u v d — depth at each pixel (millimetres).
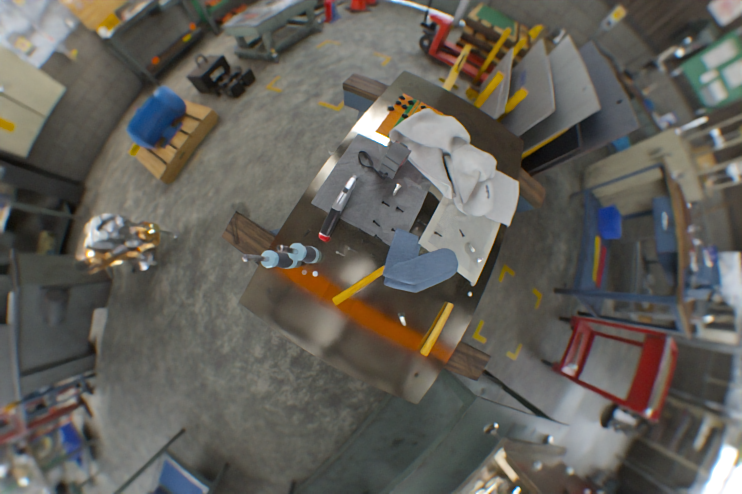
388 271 376
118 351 929
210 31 1578
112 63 853
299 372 948
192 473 579
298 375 945
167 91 821
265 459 827
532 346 926
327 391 928
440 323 364
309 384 935
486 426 340
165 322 984
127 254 817
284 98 1233
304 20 1310
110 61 817
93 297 849
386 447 699
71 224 1139
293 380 939
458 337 371
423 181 425
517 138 453
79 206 1172
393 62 1301
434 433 705
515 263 1022
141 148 1071
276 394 923
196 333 977
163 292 1017
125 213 1122
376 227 410
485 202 393
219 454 817
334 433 877
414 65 1297
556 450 228
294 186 1110
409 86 479
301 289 393
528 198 461
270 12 927
